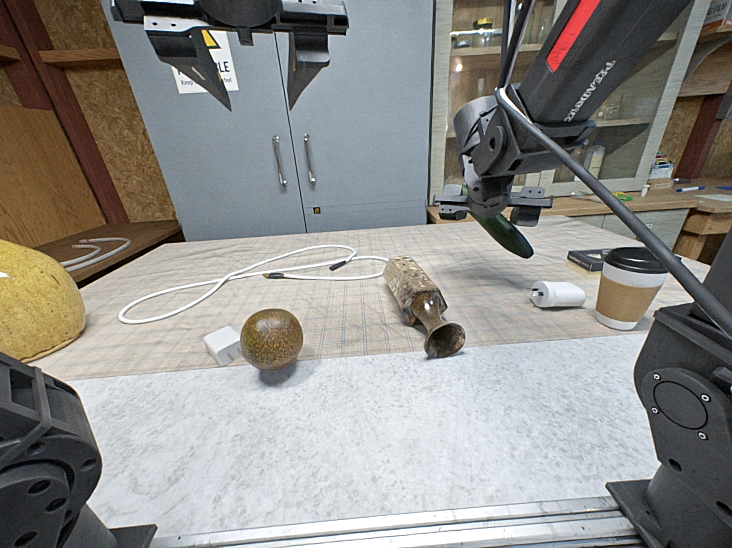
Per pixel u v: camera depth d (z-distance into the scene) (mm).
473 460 254
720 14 1086
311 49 248
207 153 950
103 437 299
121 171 1467
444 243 767
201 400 334
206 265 726
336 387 339
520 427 280
